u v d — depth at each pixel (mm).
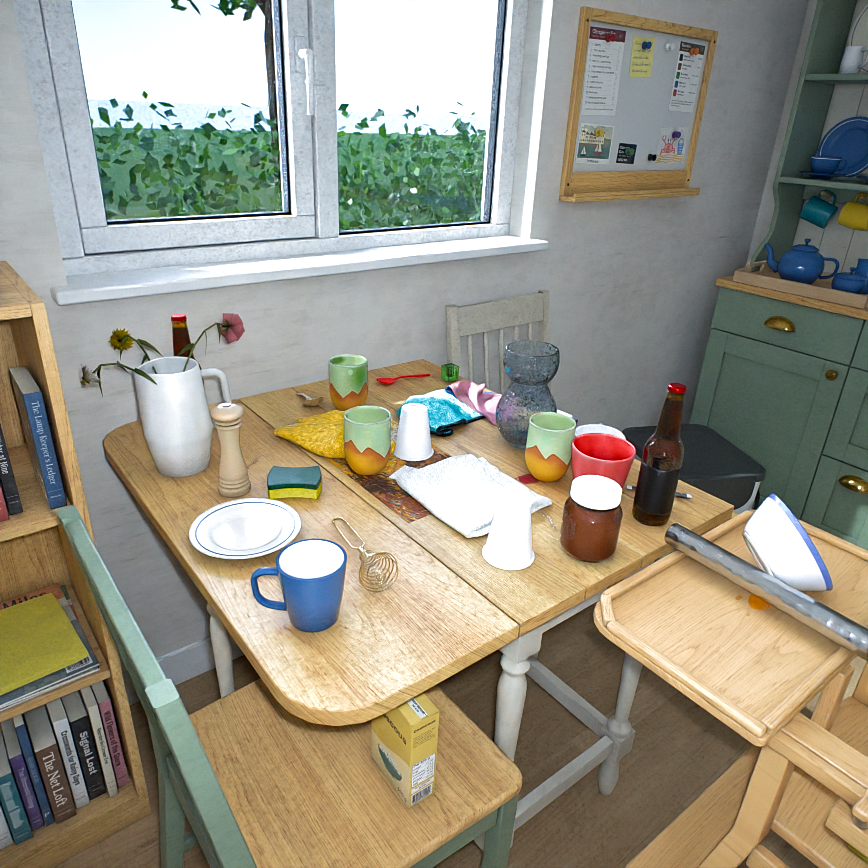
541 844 1378
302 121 1498
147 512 1099
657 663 818
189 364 1180
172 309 1377
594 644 1909
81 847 1320
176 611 1648
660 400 2696
